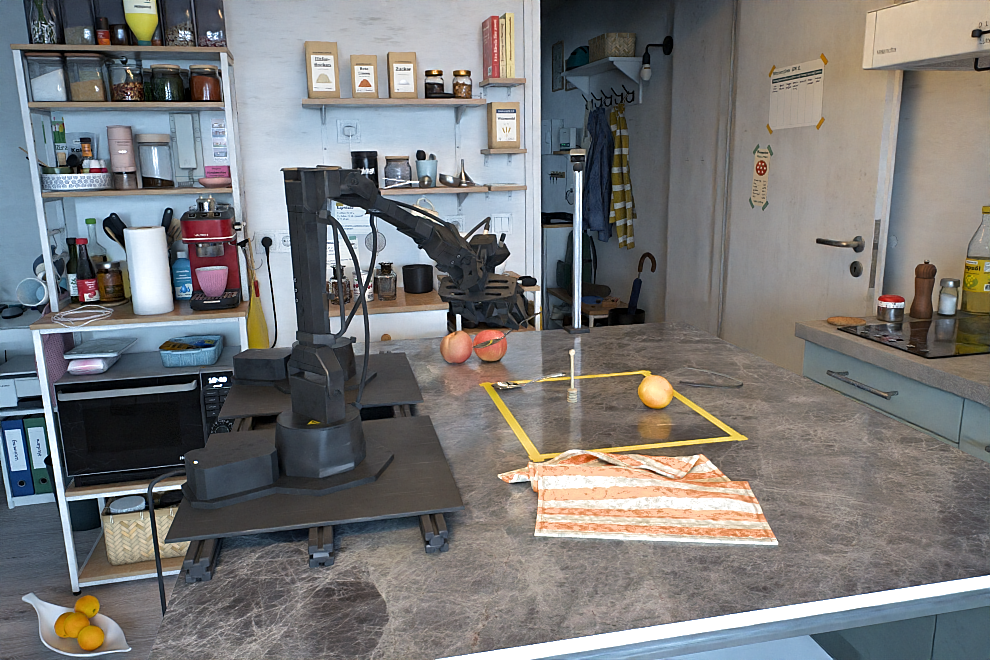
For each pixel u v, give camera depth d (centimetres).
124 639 208.7
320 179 104.8
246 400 148.2
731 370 175.9
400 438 126.8
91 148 246.1
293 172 107.9
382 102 253.1
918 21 165.1
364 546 99.1
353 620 83.3
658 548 97.3
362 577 91.8
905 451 127.2
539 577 91.1
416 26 267.6
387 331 249.6
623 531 101.1
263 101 260.8
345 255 278.4
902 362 158.9
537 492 114.1
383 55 267.0
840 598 86.1
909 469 120.0
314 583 90.6
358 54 265.0
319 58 252.3
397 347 202.3
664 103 387.0
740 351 192.4
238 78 257.4
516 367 181.4
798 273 266.1
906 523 102.8
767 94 276.6
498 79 262.6
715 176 328.1
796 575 90.6
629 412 148.6
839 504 108.6
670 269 375.7
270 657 77.3
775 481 116.5
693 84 341.1
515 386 166.0
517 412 149.6
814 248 256.7
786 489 113.7
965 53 154.3
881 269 231.0
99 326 224.5
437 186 278.4
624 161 417.6
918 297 194.4
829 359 186.2
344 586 89.9
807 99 254.6
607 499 109.2
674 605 85.0
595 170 450.4
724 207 314.7
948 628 155.6
